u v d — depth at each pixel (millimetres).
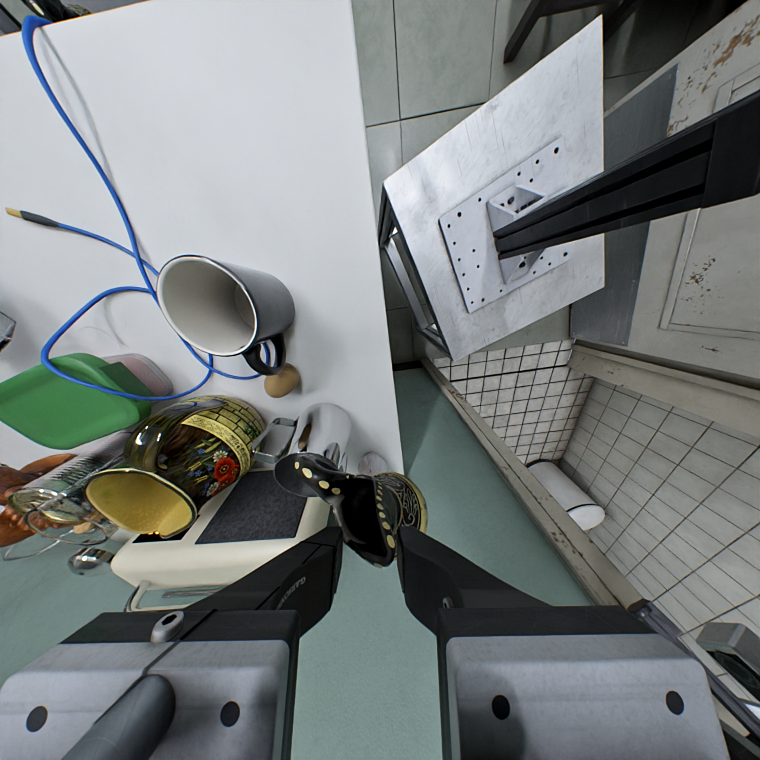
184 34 152
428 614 69
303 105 170
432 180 381
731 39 393
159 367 276
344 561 298
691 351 609
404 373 924
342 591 268
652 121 518
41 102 166
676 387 688
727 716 158
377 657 216
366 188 196
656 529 944
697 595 838
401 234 438
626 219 216
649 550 982
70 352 263
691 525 827
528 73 324
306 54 158
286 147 181
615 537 1133
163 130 175
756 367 509
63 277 224
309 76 163
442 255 438
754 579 694
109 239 209
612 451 1086
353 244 216
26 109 167
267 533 244
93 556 273
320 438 235
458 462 430
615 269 713
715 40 408
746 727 95
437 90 627
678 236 549
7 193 191
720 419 606
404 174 376
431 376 834
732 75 405
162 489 247
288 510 269
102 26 150
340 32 154
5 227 203
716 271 512
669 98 482
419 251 434
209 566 232
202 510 280
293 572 66
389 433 342
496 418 1241
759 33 369
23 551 390
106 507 196
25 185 189
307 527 253
